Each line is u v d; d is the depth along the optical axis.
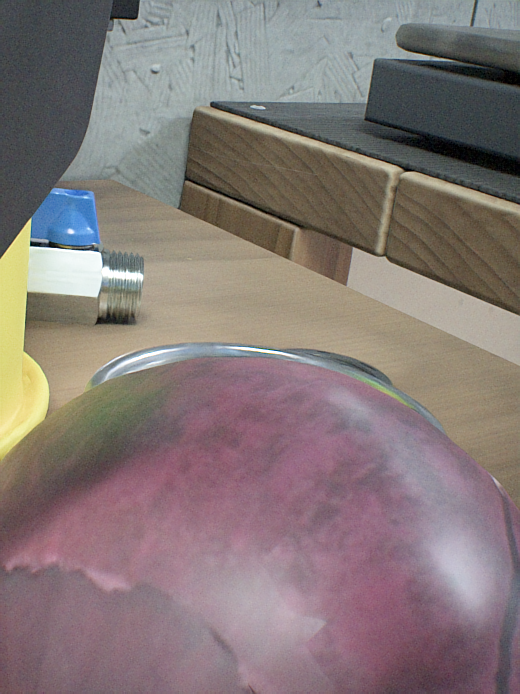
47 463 0.110
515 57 0.422
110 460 0.105
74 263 0.322
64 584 0.098
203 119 0.532
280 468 0.101
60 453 0.111
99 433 0.110
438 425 0.204
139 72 0.522
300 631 0.091
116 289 0.325
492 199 0.396
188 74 0.538
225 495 0.099
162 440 0.105
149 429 0.107
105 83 0.513
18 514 0.107
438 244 0.414
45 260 0.322
